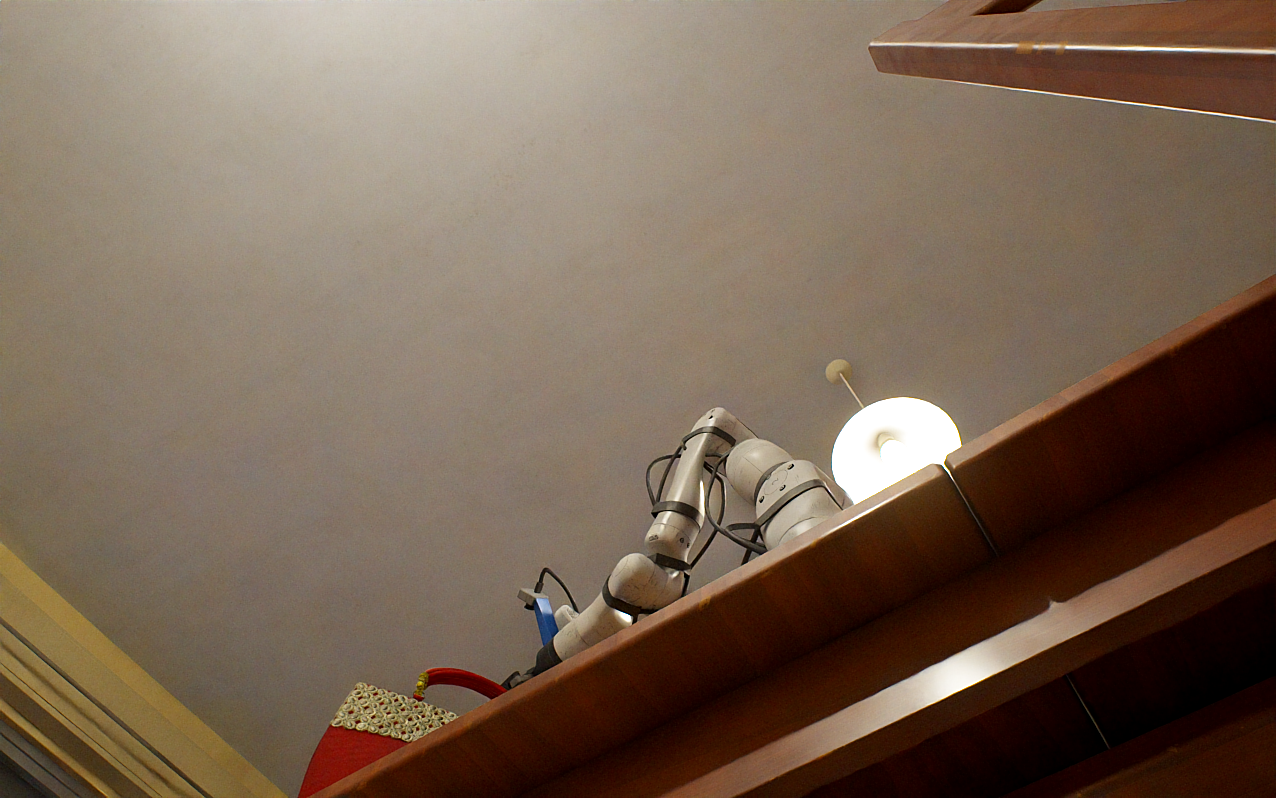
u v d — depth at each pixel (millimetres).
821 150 2171
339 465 2561
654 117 2143
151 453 2552
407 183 2216
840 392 2446
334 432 2516
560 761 604
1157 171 2180
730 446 1279
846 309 2344
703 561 2687
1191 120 2127
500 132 2162
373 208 2244
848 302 2336
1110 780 507
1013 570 507
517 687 600
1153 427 491
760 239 2267
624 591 1098
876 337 2376
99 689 2621
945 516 517
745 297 2334
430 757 604
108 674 2676
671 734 570
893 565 532
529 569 2707
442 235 2272
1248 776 502
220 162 2198
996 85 386
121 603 2784
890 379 2427
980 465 503
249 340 2400
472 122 2152
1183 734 500
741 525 805
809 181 2204
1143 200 2211
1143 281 2300
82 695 2562
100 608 2794
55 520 2655
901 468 1865
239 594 2762
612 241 2274
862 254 2281
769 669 567
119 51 2088
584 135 2163
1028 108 2122
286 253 2296
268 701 2949
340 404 2479
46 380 2457
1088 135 2146
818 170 2192
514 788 615
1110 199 2211
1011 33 364
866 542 526
